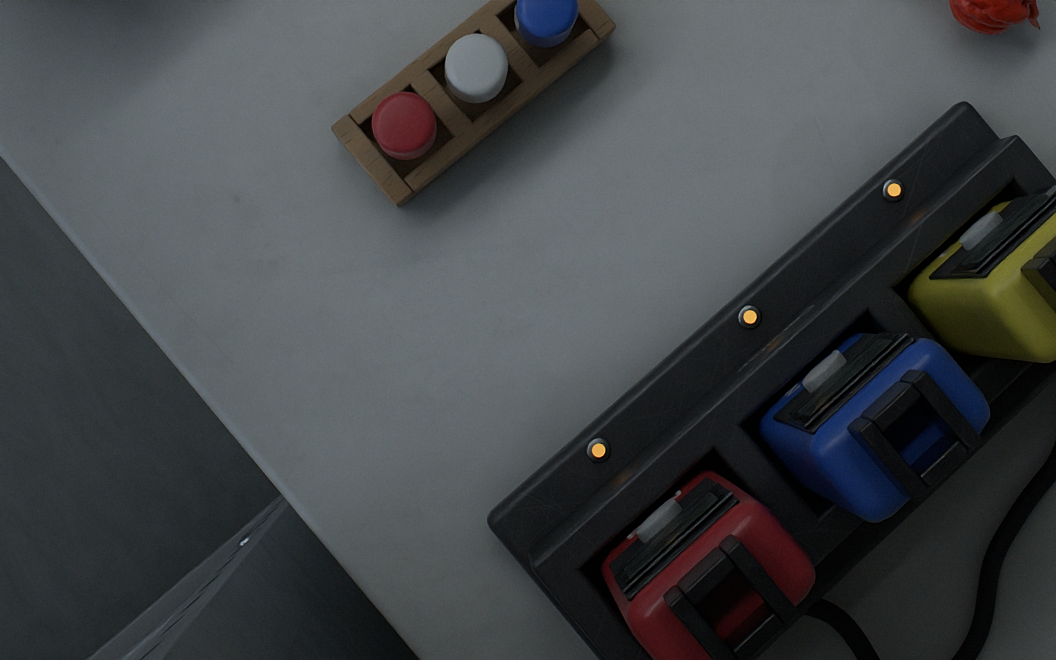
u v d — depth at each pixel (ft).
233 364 2.120
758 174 2.257
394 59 2.204
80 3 2.153
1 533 4.609
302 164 2.167
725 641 1.706
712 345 2.164
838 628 2.139
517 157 2.211
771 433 1.997
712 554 1.706
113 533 4.653
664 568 1.740
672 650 1.709
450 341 2.165
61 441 4.666
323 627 2.517
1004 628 2.223
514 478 2.153
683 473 2.028
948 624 2.212
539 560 1.988
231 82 2.168
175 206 2.136
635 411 2.137
